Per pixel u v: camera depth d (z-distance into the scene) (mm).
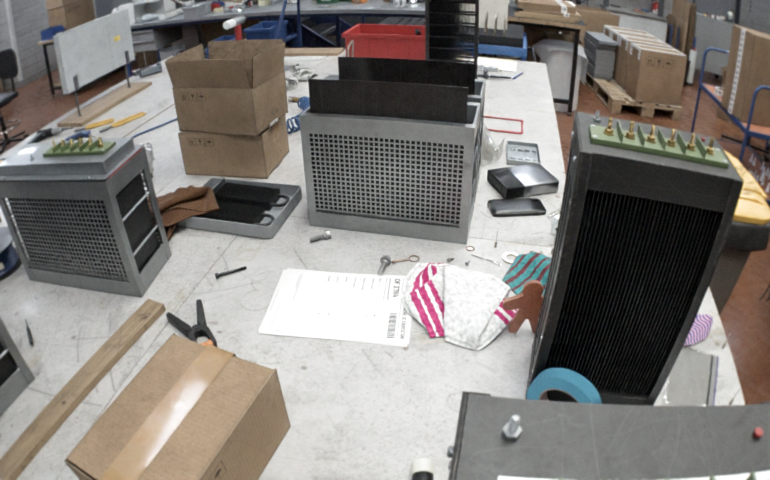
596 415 274
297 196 1419
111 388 866
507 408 286
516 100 2160
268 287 1131
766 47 2341
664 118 4481
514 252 1212
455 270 1070
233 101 1432
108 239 1105
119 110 2274
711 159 558
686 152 573
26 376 839
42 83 6887
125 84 2614
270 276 1165
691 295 644
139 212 1094
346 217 1298
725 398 781
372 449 776
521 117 1982
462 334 964
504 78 2424
